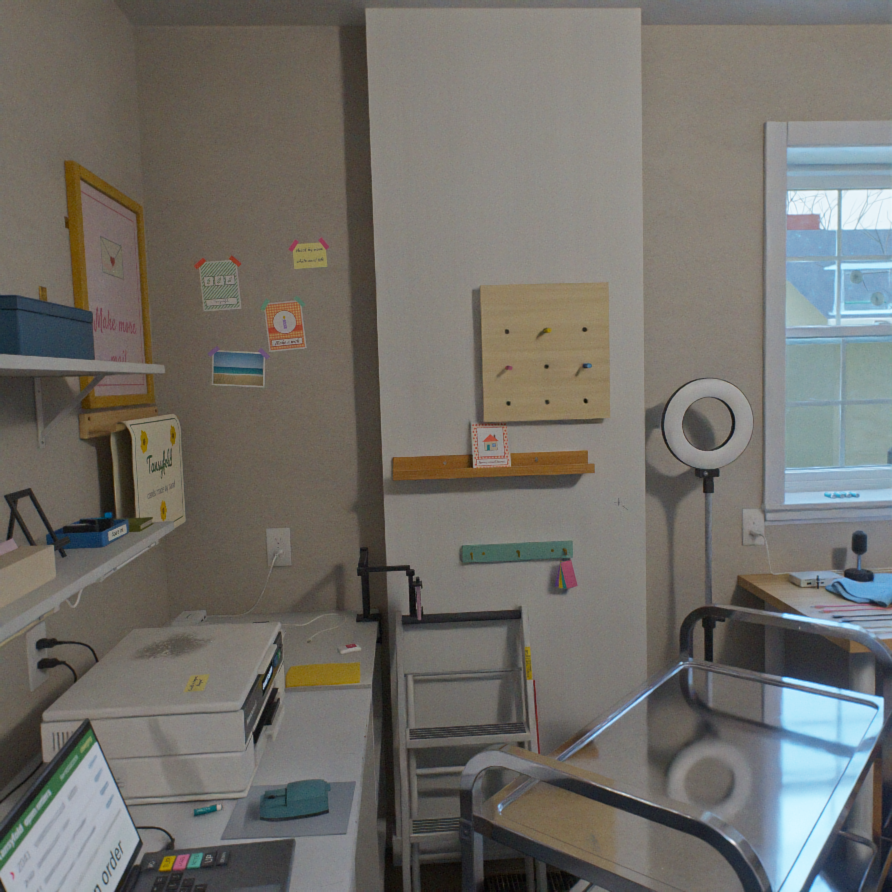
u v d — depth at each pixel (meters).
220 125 2.159
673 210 2.260
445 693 2.231
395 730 2.231
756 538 2.353
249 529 2.256
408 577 2.037
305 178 2.186
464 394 2.164
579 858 1.052
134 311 2.025
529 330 2.127
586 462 2.192
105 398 1.777
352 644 1.946
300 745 1.441
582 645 2.246
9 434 1.383
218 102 2.154
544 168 2.128
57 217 1.609
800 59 2.248
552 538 2.214
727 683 1.645
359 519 2.275
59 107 1.637
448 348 2.151
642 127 2.235
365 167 2.194
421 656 2.218
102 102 1.880
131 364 1.395
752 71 2.242
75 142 1.713
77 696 1.284
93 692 1.298
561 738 2.265
